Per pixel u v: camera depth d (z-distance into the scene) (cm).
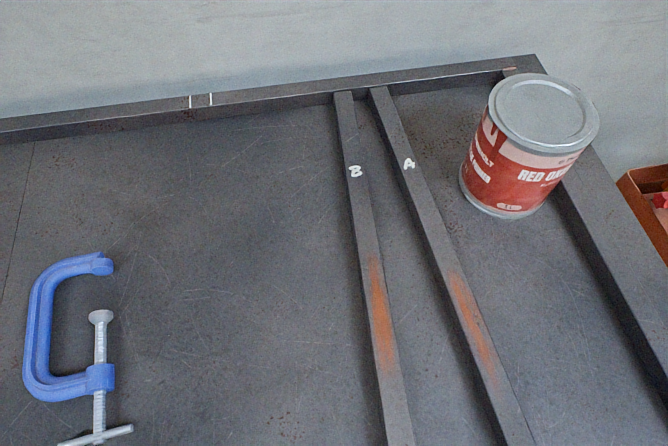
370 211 49.0
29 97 59.3
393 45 63.0
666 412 41.1
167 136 57.5
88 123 55.8
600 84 78.8
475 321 42.8
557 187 52.4
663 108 88.8
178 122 58.4
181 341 44.0
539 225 51.2
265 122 58.9
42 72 56.4
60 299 46.1
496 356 41.1
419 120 59.4
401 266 48.4
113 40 54.5
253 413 40.7
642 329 42.6
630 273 45.5
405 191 51.8
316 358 43.3
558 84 45.2
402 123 59.1
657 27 69.4
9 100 59.1
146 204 52.1
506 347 44.0
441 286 45.9
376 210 52.1
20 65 55.0
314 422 40.3
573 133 42.2
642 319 43.0
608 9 64.5
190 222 51.0
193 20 54.1
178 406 40.9
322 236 50.2
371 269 45.5
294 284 47.2
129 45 55.4
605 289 46.8
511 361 43.3
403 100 61.3
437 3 58.4
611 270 45.7
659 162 108.2
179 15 53.3
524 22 63.8
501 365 40.7
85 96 60.8
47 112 61.9
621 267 45.9
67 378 40.5
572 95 44.6
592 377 42.6
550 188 47.5
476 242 50.0
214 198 52.7
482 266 48.5
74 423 40.1
